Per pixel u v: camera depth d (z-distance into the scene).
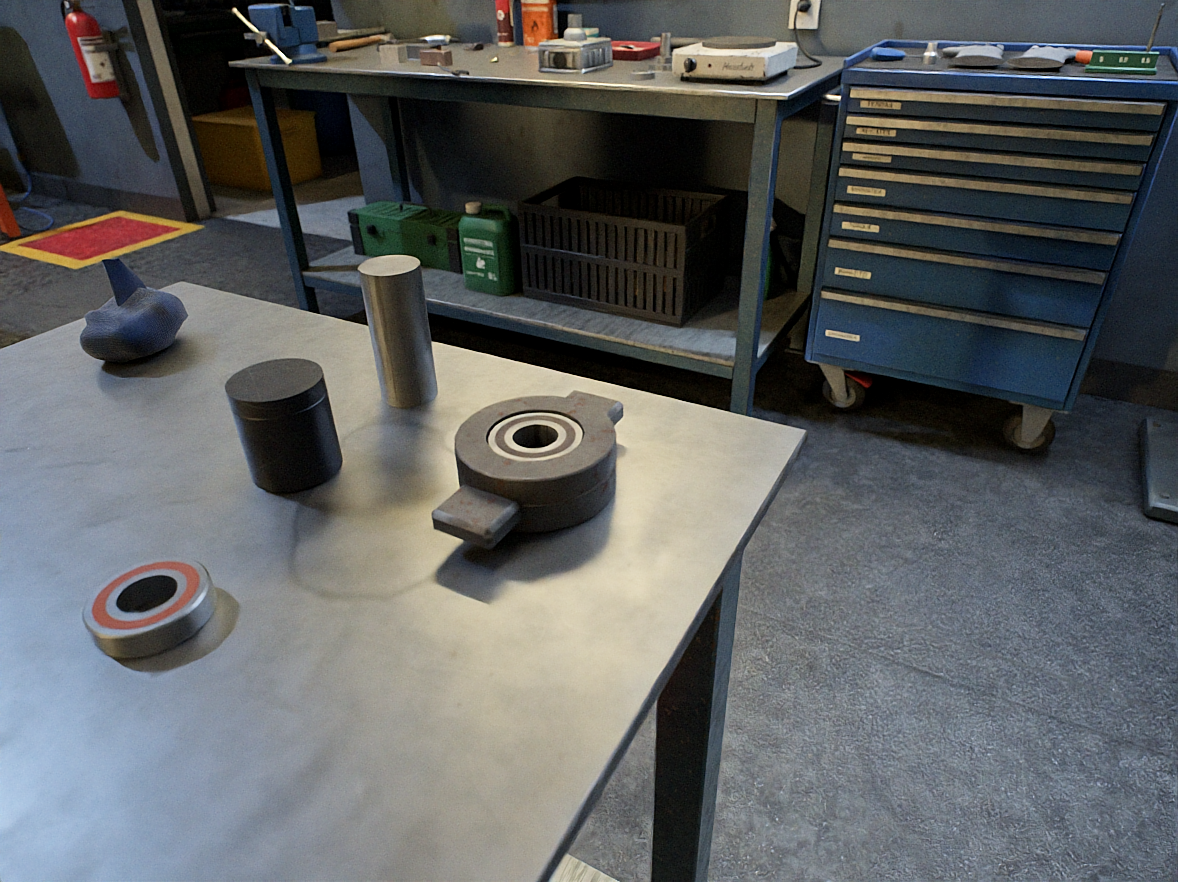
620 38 2.560
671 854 0.792
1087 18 1.968
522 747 0.351
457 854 0.310
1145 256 2.146
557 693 0.376
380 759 0.348
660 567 0.451
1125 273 2.188
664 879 0.821
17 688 0.386
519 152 2.947
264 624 0.419
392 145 3.097
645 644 0.402
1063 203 1.753
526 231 2.477
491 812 0.325
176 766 0.347
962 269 1.921
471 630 0.412
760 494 0.509
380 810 0.327
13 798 0.335
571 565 0.454
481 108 2.937
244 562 0.463
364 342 0.720
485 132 2.978
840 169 1.925
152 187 4.126
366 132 3.257
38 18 3.925
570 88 1.995
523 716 0.366
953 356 2.031
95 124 4.107
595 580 0.443
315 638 0.410
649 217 2.605
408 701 0.374
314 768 0.345
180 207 4.090
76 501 0.518
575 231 2.362
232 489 0.526
